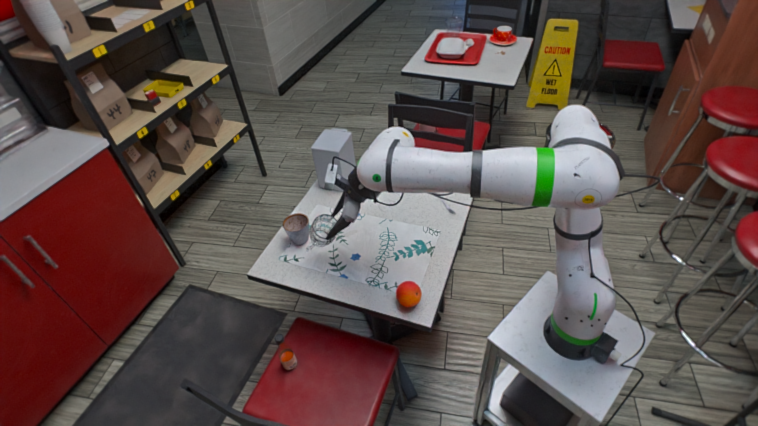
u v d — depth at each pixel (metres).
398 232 1.430
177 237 2.552
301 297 2.176
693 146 2.337
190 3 2.055
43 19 1.544
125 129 1.945
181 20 4.877
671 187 2.538
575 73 3.446
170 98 2.139
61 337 1.716
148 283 2.074
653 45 2.941
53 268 1.629
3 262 1.465
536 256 2.270
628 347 1.224
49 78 1.903
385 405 1.755
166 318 2.130
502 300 2.085
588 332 1.125
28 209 1.505
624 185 2.629
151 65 2.368
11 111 1.676
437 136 1.909
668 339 1.883
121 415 1.791
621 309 2.007
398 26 4.778
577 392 1.142
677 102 2.353
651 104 3.203
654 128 2.718
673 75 2.551
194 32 5.060
